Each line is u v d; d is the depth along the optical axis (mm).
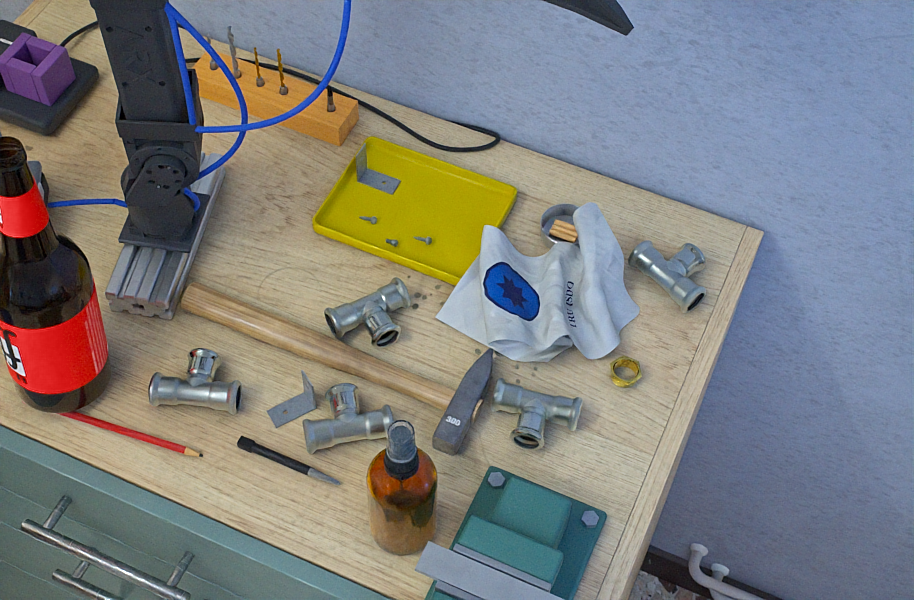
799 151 1178
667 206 1276
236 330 1171
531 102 1281
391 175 1287
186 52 1385
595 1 827
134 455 1100
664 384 1155
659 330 1189
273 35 1372
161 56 1002
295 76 1369
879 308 1298
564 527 1031
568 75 1229
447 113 1350
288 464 1091
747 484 1673
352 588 1037
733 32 1103
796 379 1451
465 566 961
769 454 1595
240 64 1338
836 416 1473
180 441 1109
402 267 1224
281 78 1299
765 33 1089
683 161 1254
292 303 1197
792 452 1570
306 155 1304
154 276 1174
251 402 1134
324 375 1152
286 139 1316
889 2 1013
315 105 1307
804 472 1593
